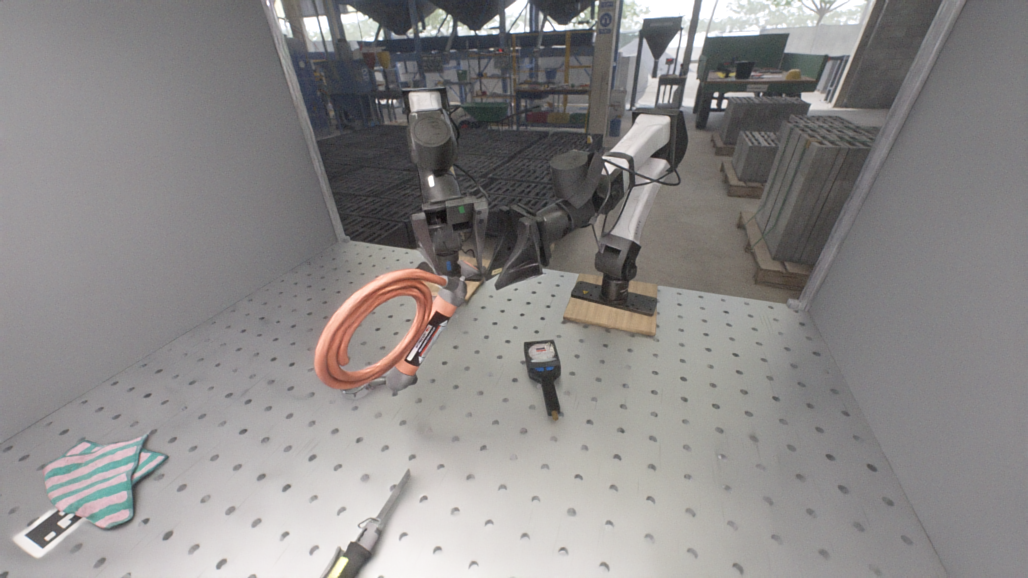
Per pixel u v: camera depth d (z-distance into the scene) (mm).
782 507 495
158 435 623
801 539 463
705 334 802
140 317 771
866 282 659
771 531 471
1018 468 373
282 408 663
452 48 9748
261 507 517
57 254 645
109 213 701
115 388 717
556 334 810
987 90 480
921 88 601
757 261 2572
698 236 3207
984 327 432
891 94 8418
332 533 486
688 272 2706
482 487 531
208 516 509
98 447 602
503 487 538
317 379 720
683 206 3812
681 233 3269
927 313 516
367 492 530
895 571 432
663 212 3693
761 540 463
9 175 583
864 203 703
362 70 7089
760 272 2507
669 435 592
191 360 777
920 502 478
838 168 2166
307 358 771
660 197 4060
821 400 640
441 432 610
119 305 736
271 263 1033
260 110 938
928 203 547
